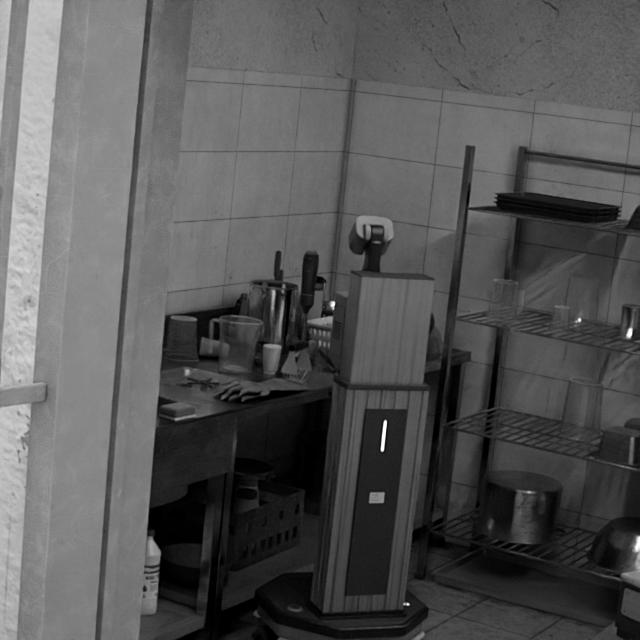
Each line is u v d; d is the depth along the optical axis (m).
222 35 5.672
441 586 5.872
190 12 1.806
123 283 1.779
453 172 6.285
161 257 1.840
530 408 6.199
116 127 1.661
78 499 1.715
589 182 5.992
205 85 5.630
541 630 5.499
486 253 6.241
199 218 5.740
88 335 1.684
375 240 4.732
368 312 4.571
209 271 5.852
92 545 1.746
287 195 6.220
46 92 1.763
